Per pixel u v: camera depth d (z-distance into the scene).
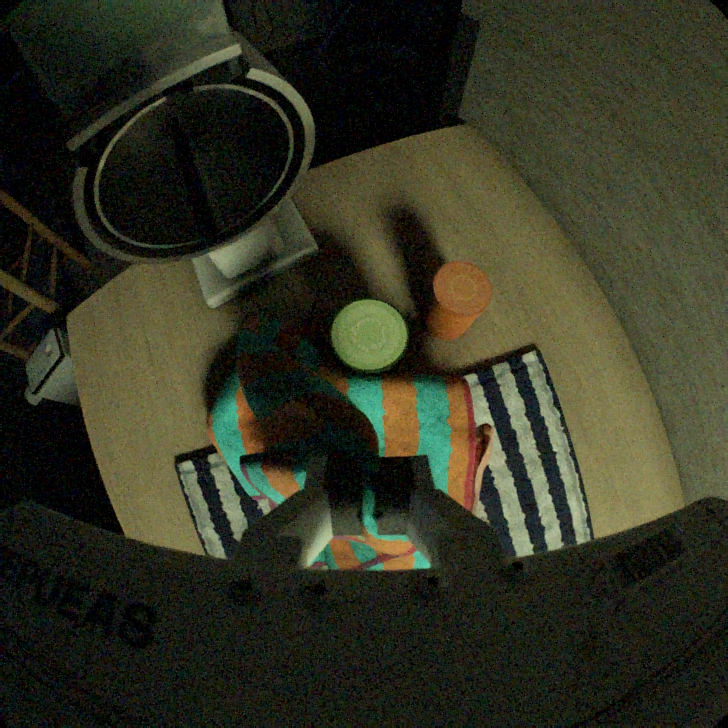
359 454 0.097
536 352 0.233
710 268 0.132
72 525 0.053
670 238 0.158
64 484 1.038
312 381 0.142
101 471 0.220
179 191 0.135
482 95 0.249
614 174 0.177
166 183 0.134
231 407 0.205
